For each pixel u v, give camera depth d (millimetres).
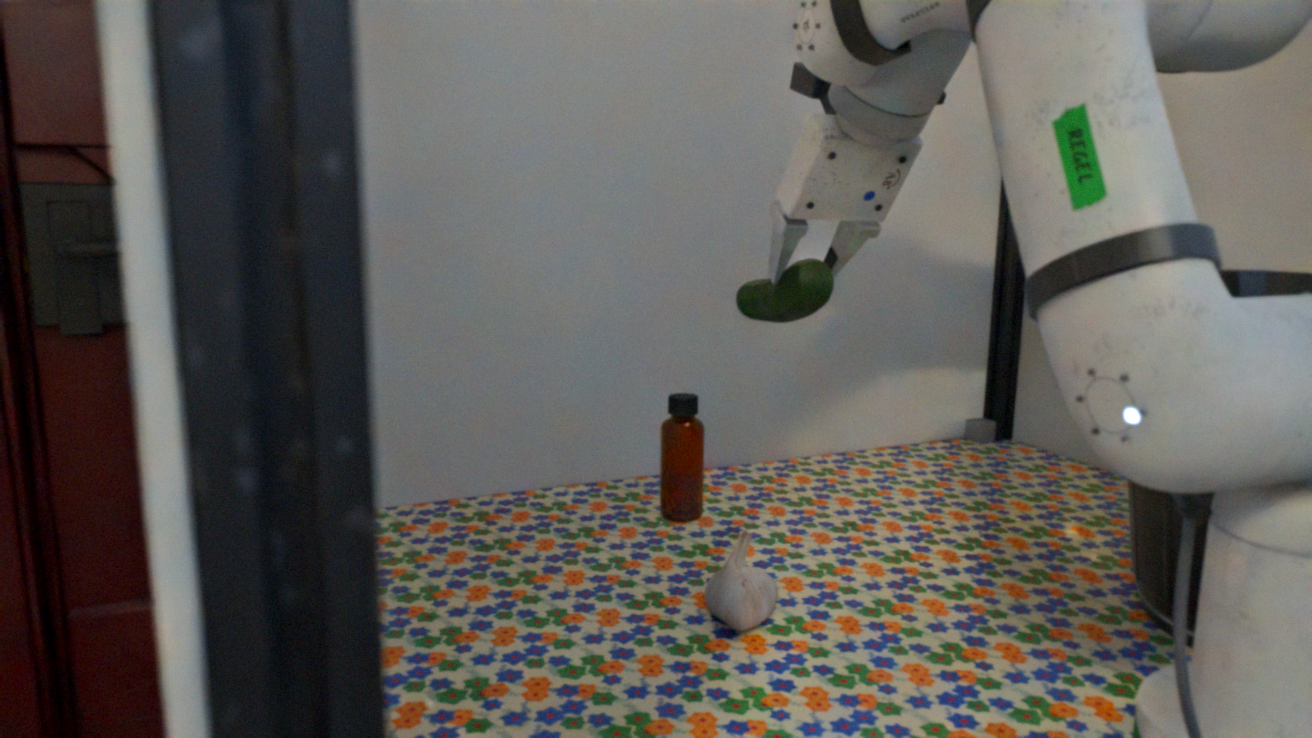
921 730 614
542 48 996
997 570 871
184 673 163
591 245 1056
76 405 1148
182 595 161
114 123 145
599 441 1103
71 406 1146
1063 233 397
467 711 630
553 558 886
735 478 1132
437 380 1014
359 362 166
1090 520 1004
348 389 166
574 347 1070
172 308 154
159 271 151
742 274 1138
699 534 951
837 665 696
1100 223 384
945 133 1218
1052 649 724
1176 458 374
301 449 171
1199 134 1038
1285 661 429
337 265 161
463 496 1049
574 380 1077
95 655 1181
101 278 1110
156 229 150
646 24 1036
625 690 658
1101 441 398
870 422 1253
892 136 713
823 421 1223
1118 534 965
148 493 156
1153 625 765
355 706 176
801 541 935
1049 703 648
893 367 1252
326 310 162
